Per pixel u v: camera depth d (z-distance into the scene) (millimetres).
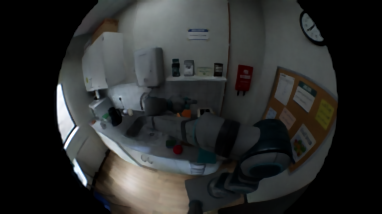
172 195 705
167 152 609
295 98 353
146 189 688
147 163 870
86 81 520
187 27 630
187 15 559
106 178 453
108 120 805
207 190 348
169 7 491
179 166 765
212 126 146
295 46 246
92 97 778
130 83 912
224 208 465
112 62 582
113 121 745
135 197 465
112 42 474
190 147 671
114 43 511
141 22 550
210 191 317
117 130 713
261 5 343
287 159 53
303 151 175
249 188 122
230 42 687
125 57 747
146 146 628
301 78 273
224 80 687
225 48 723
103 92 984
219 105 1041
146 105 323
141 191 620
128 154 798
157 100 348
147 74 679
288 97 431
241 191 132
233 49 720
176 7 499
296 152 240
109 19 265
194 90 946
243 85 859
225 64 804
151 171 1020
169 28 629
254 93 940
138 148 590
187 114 881
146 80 696
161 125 258
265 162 73
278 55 484
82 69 402
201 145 152
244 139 115
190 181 411
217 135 136
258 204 224
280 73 503
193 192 336
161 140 710
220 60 787
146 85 734
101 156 698
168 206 509
